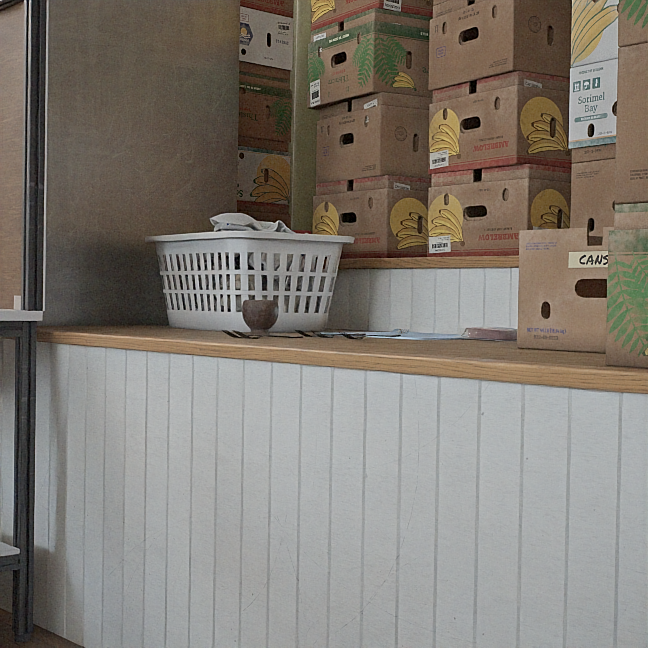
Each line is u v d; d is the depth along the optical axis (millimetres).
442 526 1945
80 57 3453
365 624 2086
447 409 1936
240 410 2361
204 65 3745
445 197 3322
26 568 2870
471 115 3224
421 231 3491
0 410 3166
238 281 3170
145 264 3621
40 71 2837
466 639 1906
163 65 3643
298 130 6820
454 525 1925
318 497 2181
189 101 3711
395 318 3345
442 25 3336
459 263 3127
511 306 3032
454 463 1925
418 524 1987
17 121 2958
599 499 1710
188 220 3722
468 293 3136
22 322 2836
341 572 2133
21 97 2941
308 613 2203
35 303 2855
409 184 3461
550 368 1747
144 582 2634
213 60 3768
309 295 3127
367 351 2111
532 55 3091
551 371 1744
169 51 3656
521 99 3071
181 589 2519
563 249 2253
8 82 2995
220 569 2413
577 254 2226
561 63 3140
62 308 3438
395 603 2029
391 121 3440
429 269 3244
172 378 2544
